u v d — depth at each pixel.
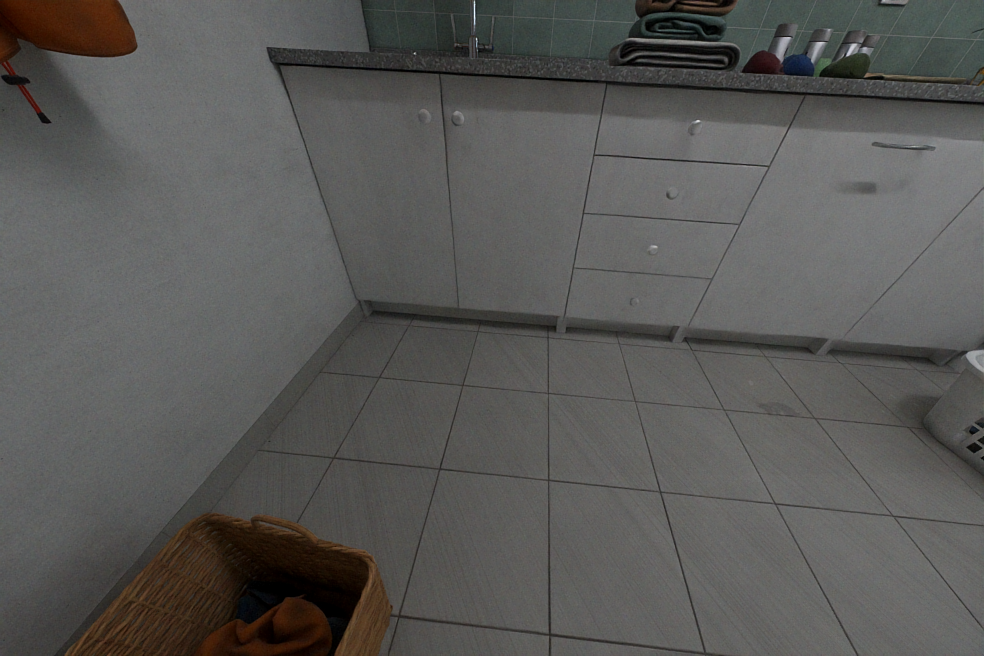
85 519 0.531
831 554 0.739
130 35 0.413
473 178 0.968
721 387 1.143
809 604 0.664
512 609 0.637
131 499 0.593
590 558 0.711
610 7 1.120
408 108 0.867
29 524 0.470
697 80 0.762
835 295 1.113
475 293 1.235
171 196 0.616
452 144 0.914
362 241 1.133
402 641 0.594
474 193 0.996
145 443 0.608
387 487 0.814
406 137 0.912
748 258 1.055
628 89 0.802
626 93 0.808
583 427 0.983
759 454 0.937
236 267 0.765
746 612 0.649
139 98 0.554
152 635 0.475
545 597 0.654
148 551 0.628
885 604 0.670
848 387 1.172
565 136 0.878
